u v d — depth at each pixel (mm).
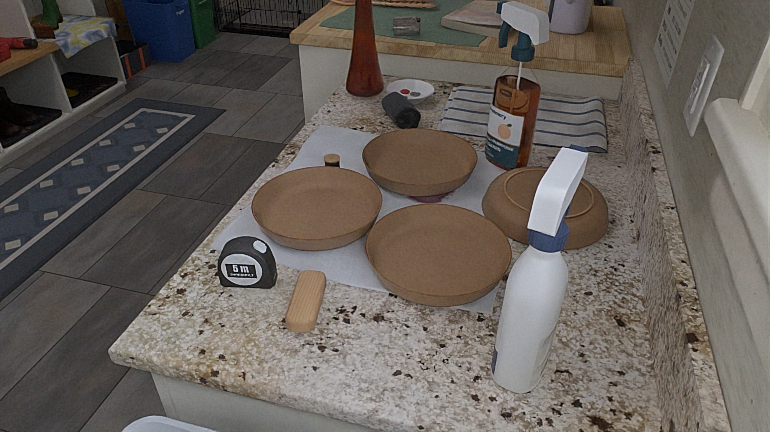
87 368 1786
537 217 492
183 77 3736
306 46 1401
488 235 817
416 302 714
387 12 1526
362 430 657
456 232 843
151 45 3919
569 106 1213
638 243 827
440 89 1300
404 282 755
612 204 922
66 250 2264
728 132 481
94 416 1645
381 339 684
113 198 2555
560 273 546
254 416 705
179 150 2934
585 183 906
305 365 651
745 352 475
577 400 614
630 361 658
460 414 599
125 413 1654
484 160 1035
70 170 2751
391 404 609
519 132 946
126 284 2104
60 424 1623
